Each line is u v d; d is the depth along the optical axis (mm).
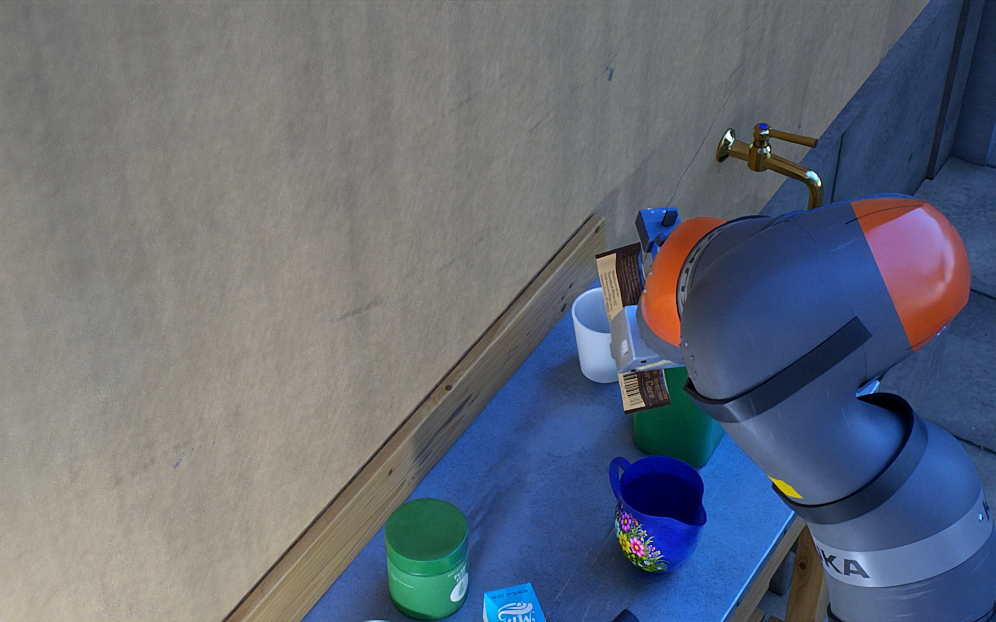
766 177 3051
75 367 1532
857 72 3295
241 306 1726
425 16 1829
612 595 2076
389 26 1774
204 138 1571
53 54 1362
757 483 2199
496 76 2019
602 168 2395
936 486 1376
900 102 3525
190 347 1675
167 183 1548
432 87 1898
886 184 3679
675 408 2155
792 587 2587
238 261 1692
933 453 1386
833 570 1426
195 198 1592
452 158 1999
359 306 1937
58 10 1349
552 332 2391
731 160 2855
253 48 1585
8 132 1351
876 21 3277
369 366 2011
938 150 3907
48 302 1467
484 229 2142
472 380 2221
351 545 2092
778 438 1348
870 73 3374
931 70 3644
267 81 1623
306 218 1771
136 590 1755
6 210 1381
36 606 1617
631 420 2275
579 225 2399
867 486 1357
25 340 1460
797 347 1315
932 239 1333
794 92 3009
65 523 1606
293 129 1690
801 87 3033
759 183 3030
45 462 1546
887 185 3689
